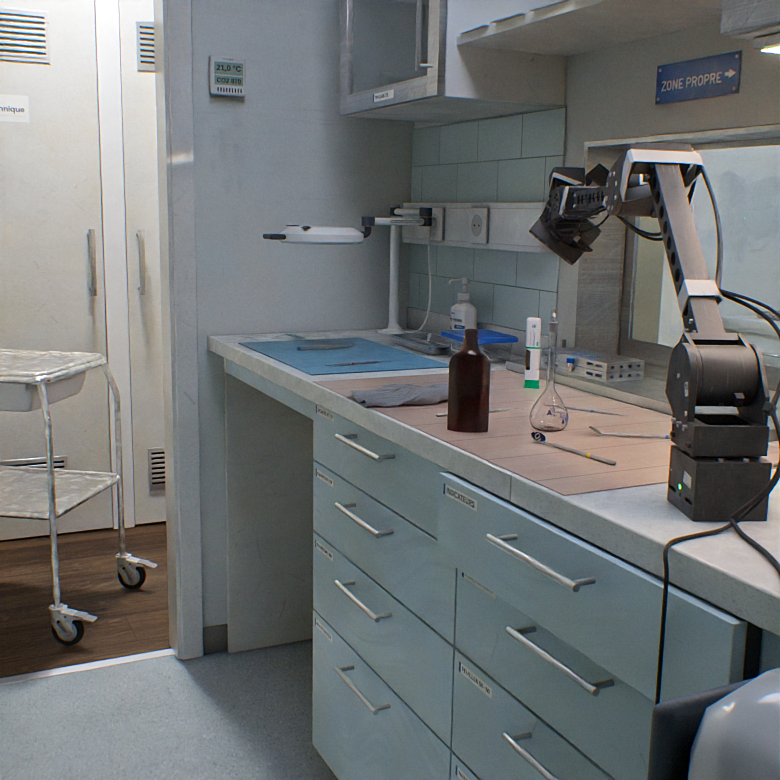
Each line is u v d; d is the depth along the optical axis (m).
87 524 3.739
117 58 3.495
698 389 1.077
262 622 2.770
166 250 2.517
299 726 2.360
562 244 1.939
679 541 1.000
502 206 2.258
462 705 1.463
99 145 3.537
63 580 3.256
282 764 2.197
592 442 1.425
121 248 3.613
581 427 1.525
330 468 1.895
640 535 1.025
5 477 3.096
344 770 1.928
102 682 2.561
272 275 2.631
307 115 2.597
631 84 1.897
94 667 2.640
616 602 1.054
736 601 0.906
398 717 1.677
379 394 1.752
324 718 2.014
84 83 3.467
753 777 0.113
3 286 3.466
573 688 1.198
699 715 0.133
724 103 1.683
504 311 2.353
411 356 2.238
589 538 1.106
